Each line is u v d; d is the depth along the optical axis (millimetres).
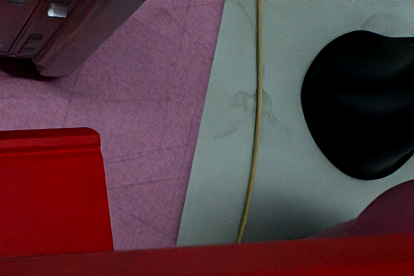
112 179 302
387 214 241
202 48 343
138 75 319
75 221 248
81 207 250
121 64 315
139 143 313
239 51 356
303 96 373
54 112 292
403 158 410
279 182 357
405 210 236
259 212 346
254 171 345
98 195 255
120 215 301
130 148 310
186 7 341
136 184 308
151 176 313
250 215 342
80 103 299
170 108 326
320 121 370
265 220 347
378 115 356
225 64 350
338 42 394
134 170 309
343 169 381
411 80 354
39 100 289
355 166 380
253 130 353
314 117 371
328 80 368
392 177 407
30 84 288
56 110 292
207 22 347
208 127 337
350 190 385
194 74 337
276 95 366
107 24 220
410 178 416
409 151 378
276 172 357
